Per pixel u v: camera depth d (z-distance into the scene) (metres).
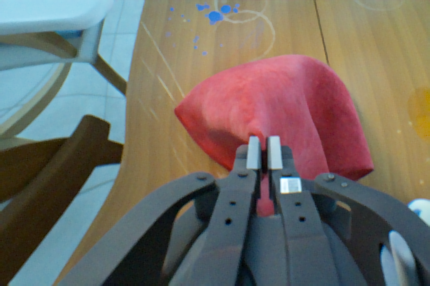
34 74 0.973
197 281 0.060
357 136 0.242
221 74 0.238
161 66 0.286
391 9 0.351
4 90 0.946
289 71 0.217
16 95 0.932
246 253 0.070
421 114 0.267
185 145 0.238
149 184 0.208
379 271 0.082
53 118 0.878
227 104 0.186
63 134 0.848
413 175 0.225
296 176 0.111
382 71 0.297
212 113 0.203
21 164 0.264
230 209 0.077
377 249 0.081
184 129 0.248
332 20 0.335
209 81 0.238
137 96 0.263
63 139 0.286
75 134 0.288
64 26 0.286
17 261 0.281
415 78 0.293
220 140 0.226
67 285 0.075
